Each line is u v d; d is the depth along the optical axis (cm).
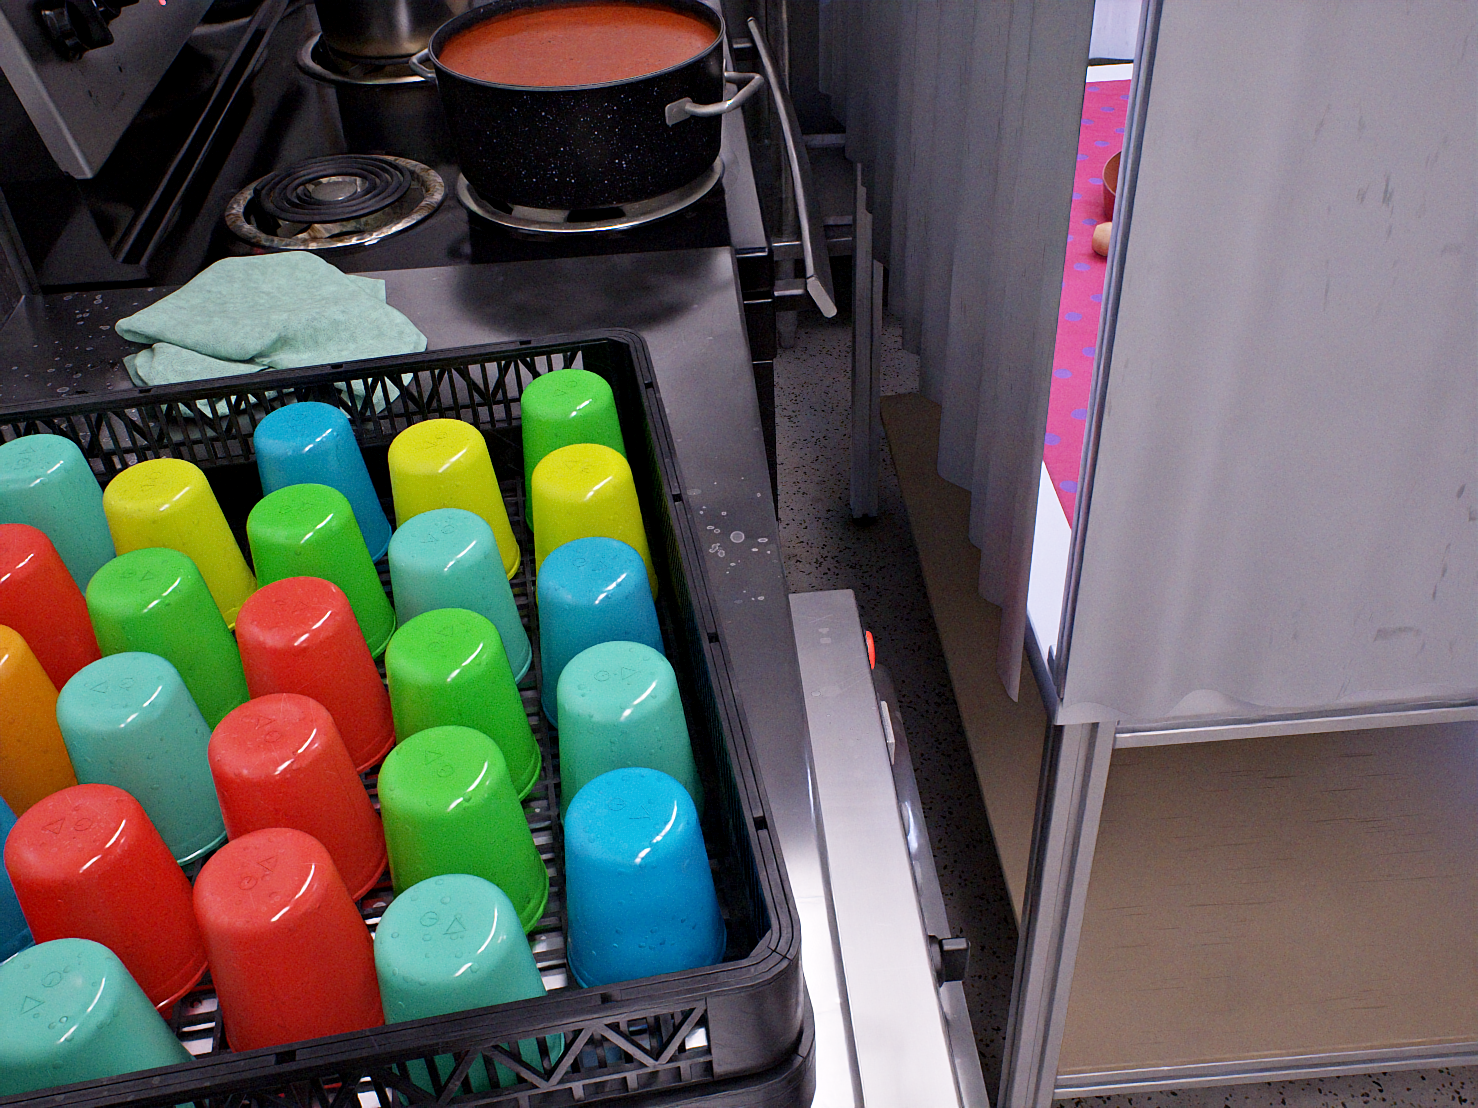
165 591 71.3
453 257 122.5
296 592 70.7
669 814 58.4
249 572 84.2
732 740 61.0
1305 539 91.3
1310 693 99.5
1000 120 100.3
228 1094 49.9
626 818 58.4
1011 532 104.8
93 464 98.1
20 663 68.4
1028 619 109.3
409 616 74.3
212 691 74.7
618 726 63.4
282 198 136.2
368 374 87.0
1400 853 152.4
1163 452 87.0
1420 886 149.0
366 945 60.5
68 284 118.5
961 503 204.0
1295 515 90.5
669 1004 51.4
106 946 59.9
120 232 119.6
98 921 59.1
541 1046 53.0
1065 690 99.9
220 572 80.9
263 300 109.6
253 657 68.8
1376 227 78.0
